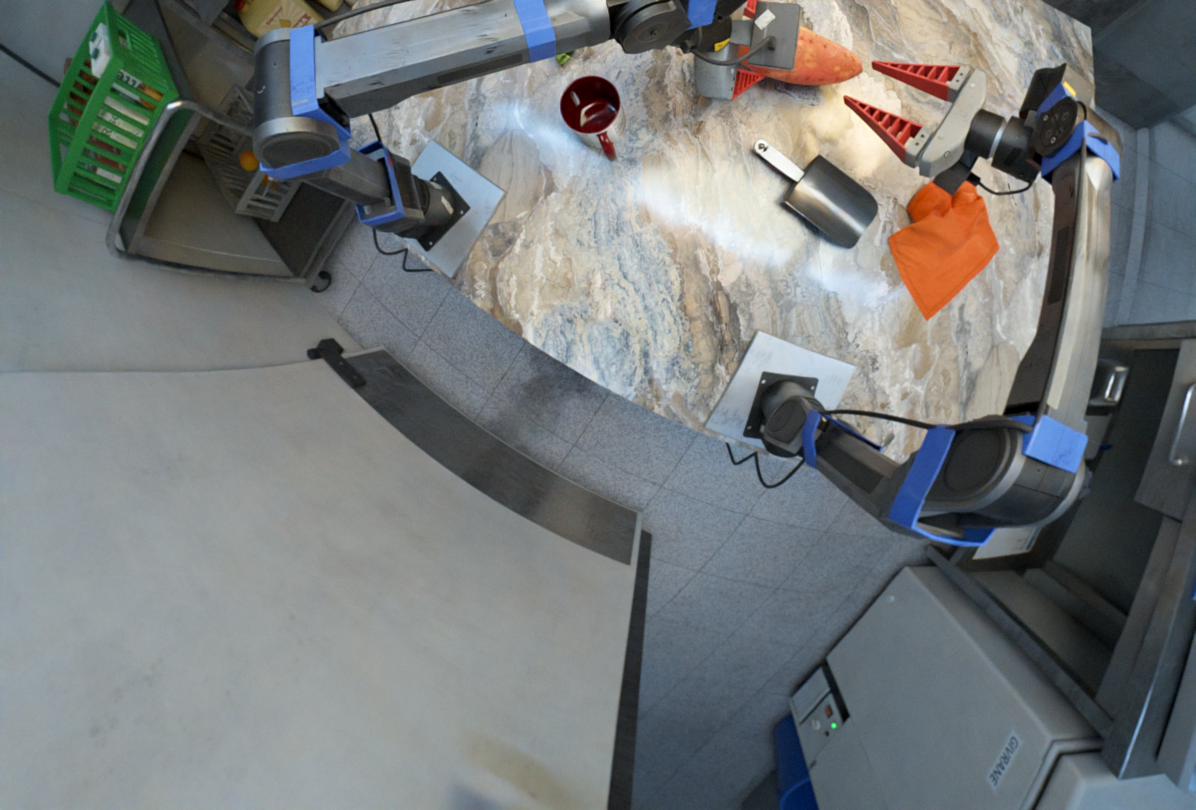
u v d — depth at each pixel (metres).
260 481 0.225
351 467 0.421
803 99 0.636
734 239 0.533
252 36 1.364
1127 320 0.732
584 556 0.449
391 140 0.622
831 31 0.695
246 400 0.387
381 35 0.254
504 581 0.291
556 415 0.918
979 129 0.349
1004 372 0.360
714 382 0.428
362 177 0.347
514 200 0.573
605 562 0.444
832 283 0.487
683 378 0.434
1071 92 0.285
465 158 0.607
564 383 0.978
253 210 0.959
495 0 0.293
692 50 0.384
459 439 0.749
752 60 0.415
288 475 0.285
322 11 1.540
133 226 0.445
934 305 0.446
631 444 0.865
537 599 0.265
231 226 1.013
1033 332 0.382
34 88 0.395
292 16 1.344
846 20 0.705
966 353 0.395
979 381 0.363
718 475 0.789
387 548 0.253
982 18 0.688
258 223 1.056
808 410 0.284
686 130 0.621
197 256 0.718
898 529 0.100
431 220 0.496
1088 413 0.487
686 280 0.507
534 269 0.520
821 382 0.405
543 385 0.972
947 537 0.081
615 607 0.288
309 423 0.466
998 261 0.462
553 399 0.948
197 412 0.253
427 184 0.500
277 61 0.223
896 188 0.548
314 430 0.456
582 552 0.463
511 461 0.759
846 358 0.427
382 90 0.243
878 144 0.587
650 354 0.454
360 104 0.242
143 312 0.363
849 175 0.567
